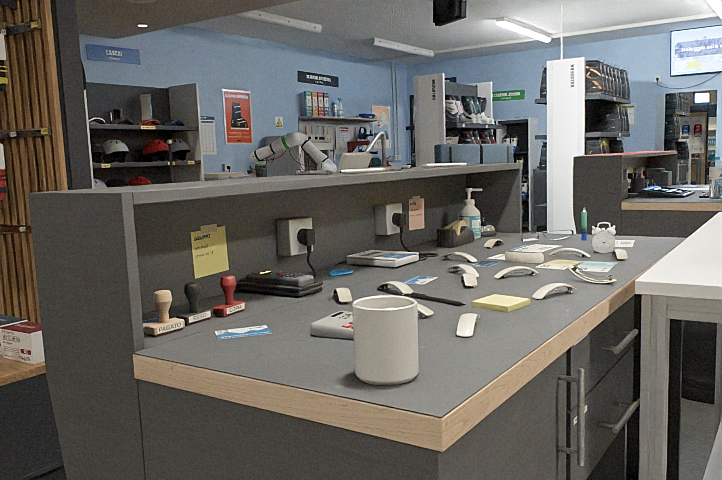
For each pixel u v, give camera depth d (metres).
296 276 1.385
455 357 0.926
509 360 0.903
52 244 1.099
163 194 1.045
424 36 8.317
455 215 2.335
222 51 7.592
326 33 7.873
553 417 1.132
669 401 2.099
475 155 5.326
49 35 2.351
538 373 1.061
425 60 10.434
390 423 0.756
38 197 1.104
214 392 0.916
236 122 7.810
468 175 2.385
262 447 0.883
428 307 1.235
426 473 0.742
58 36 2.375
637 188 3.932
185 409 0.962
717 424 2.481
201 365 0.933
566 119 6.845
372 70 10.118
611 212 3.499
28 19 2.399
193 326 1.158
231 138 7.755
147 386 1.005
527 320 1.113
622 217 3.472
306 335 1.070
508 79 9.993
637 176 3.979
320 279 1.563
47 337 1.143
